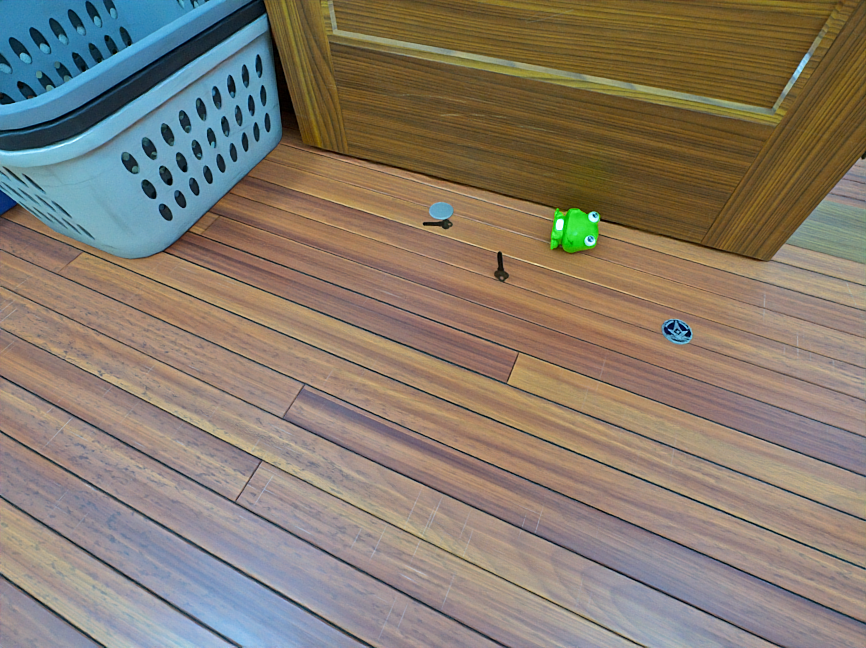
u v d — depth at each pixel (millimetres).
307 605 484
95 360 662
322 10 708
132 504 545
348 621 475
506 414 609
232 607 483
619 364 650
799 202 654
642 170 709
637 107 640
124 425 604
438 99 750
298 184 887
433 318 700
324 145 928
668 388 627
